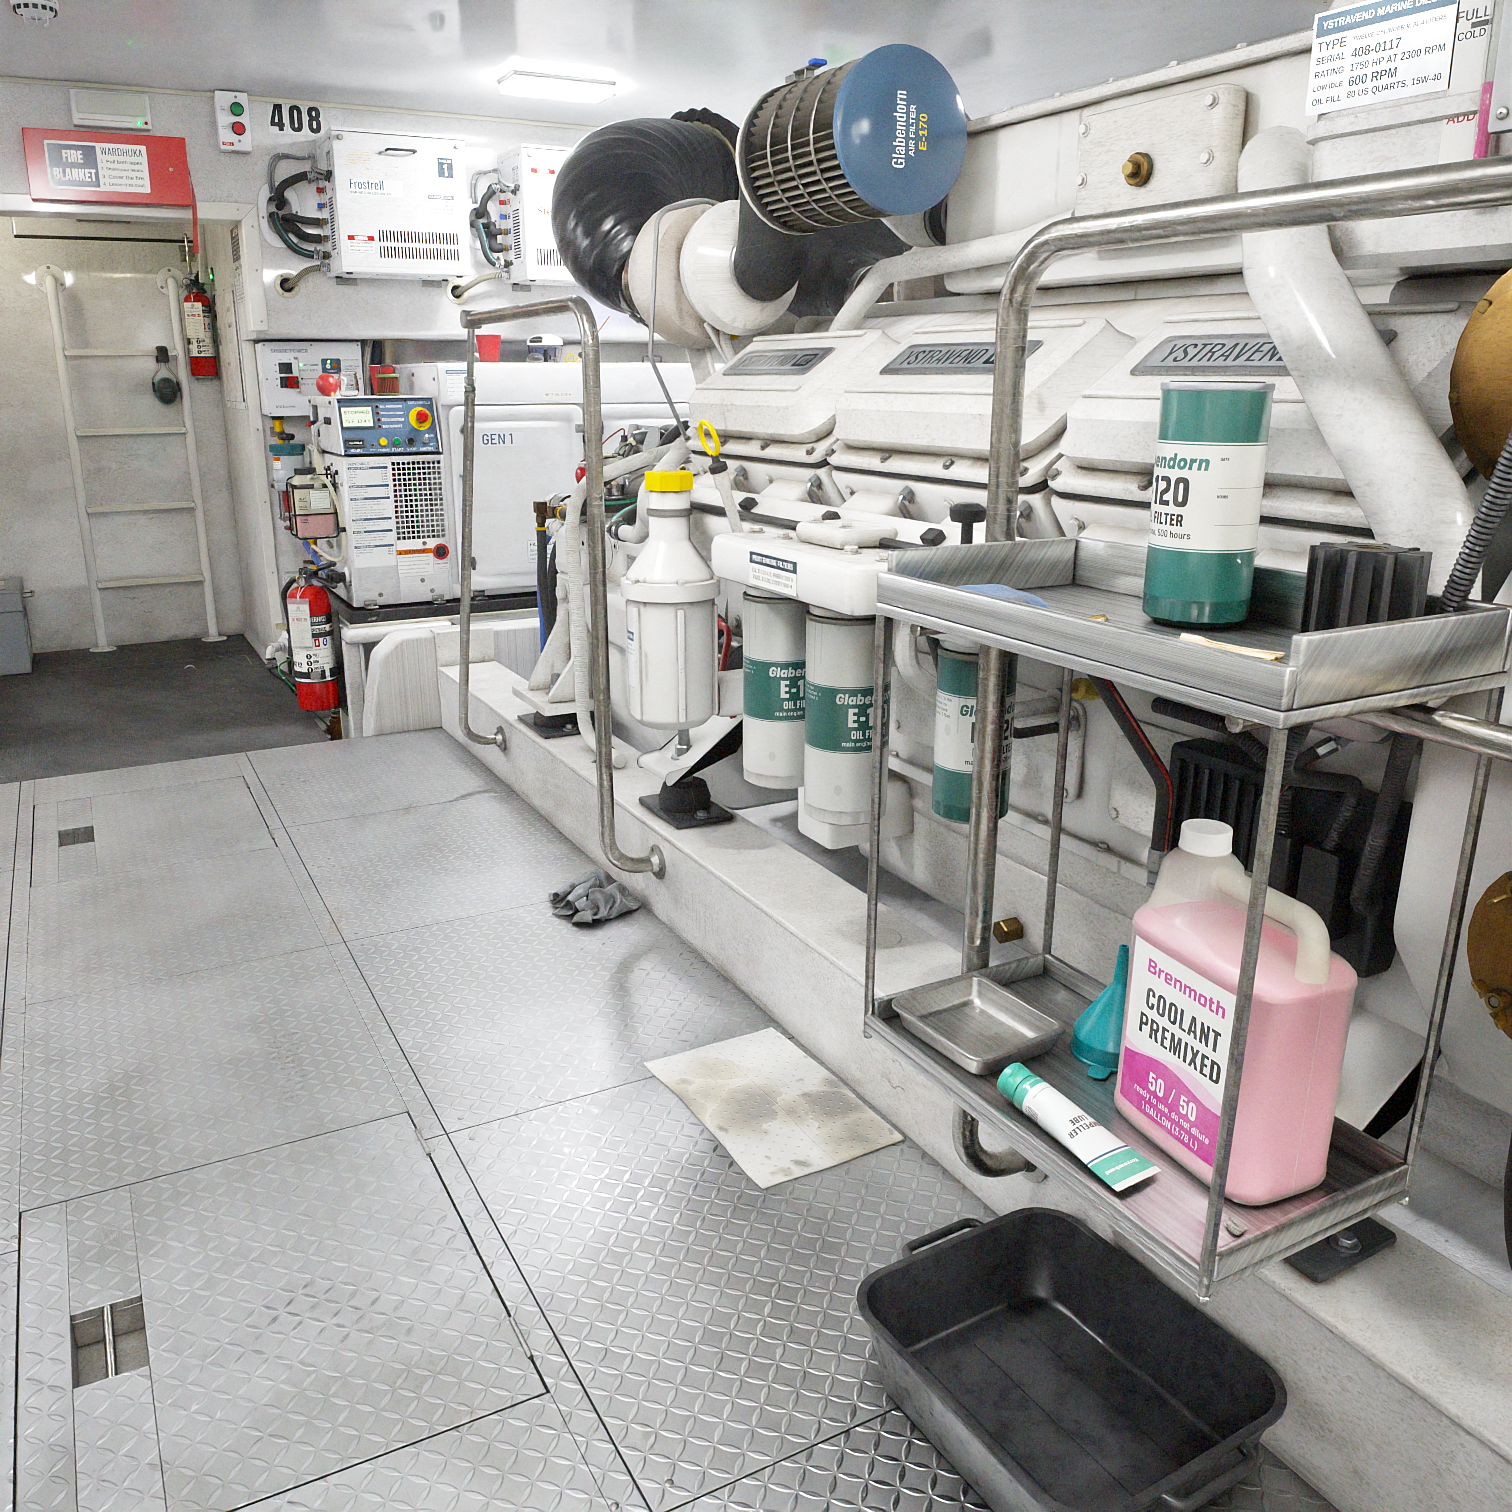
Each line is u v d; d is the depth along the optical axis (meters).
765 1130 1.835
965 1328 1.445
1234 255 1.545
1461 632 0.887
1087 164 1.674
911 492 1.783
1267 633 1.068
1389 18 1.096
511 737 3.318
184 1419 1.314
